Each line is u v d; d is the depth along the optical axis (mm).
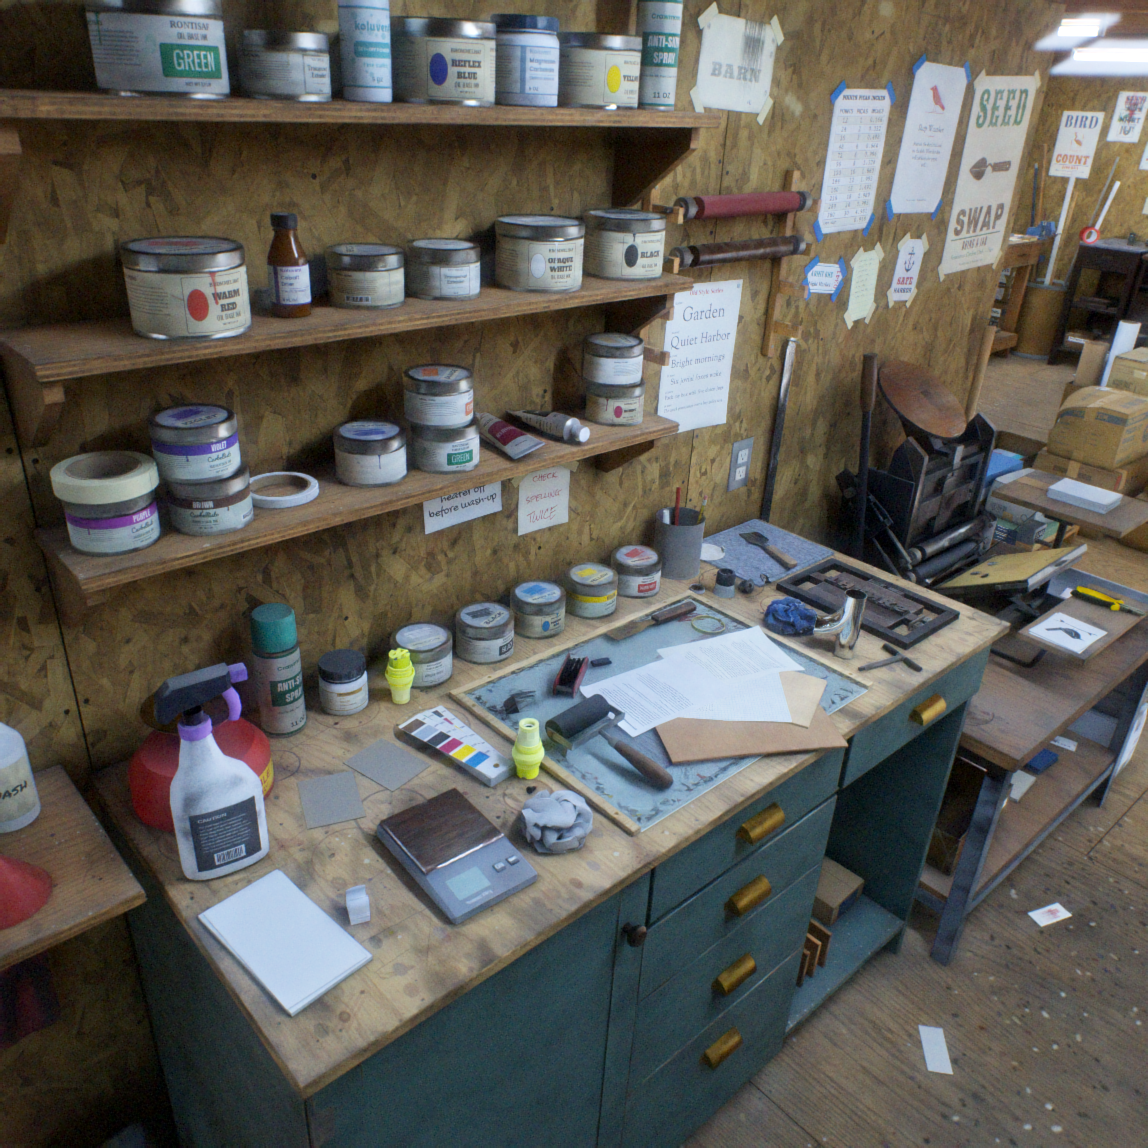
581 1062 1343
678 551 1914
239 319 1090
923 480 2195
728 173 1758
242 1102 1218
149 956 1426
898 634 1754
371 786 1339
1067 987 2197
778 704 1531
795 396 2171
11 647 1209
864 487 2218
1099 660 2285
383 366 1420
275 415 1333
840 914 2200
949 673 1755
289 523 1219
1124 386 4669
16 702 1239
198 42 956
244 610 1415
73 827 1200
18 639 1211
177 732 1203
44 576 1204
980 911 2391
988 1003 2148
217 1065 1272
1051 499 2424
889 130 2039
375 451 1312
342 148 1257
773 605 1780
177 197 1144
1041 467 4561
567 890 1184
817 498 2403
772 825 1428
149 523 1135
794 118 1824
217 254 1039
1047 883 2487
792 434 2220
